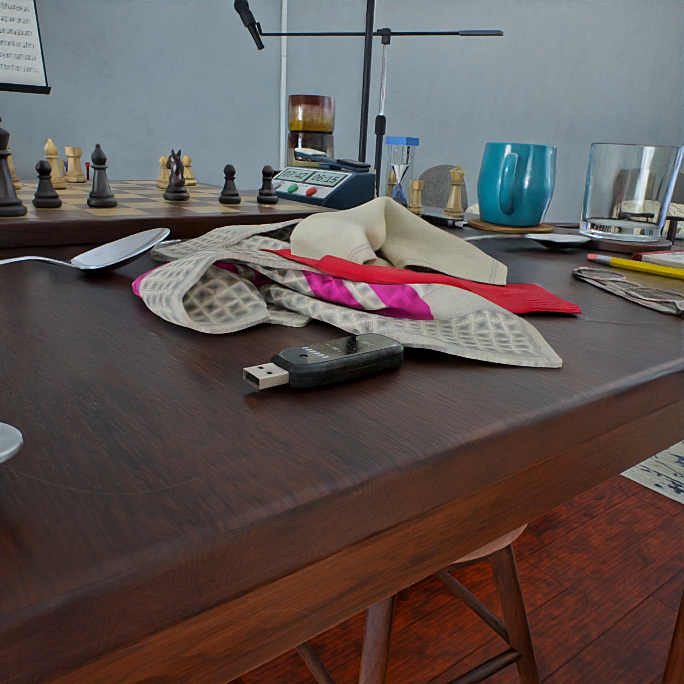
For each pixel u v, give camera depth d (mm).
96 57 1868
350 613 261
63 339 263
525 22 2945
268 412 204
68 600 122
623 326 329
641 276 469
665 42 3723
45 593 121
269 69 2219
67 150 769
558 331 313
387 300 309
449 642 1070
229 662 225
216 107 2141
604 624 1130
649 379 261
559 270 476
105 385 218
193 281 274
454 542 295
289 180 812
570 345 291
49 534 137
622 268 499
